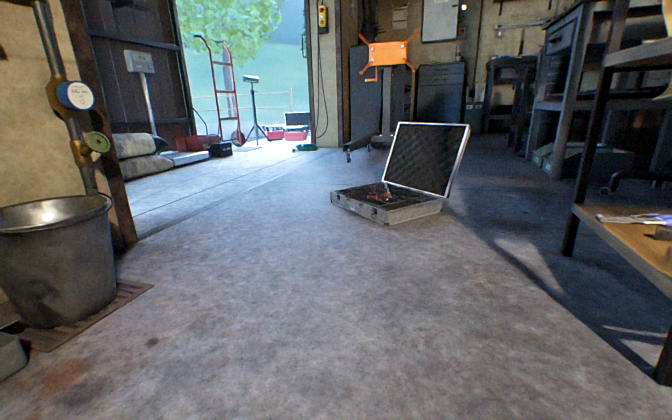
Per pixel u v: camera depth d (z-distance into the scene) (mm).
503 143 3293
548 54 2020
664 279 514
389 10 4568
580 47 1568
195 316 730
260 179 2100
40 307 679
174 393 533
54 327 705
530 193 1554
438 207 1333
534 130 2258
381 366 570
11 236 605
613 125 2108
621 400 489
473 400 499
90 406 516
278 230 1219
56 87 830
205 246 1103
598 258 914
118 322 721
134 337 670
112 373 580
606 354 576
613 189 1435
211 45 12817
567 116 1672
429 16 4278
